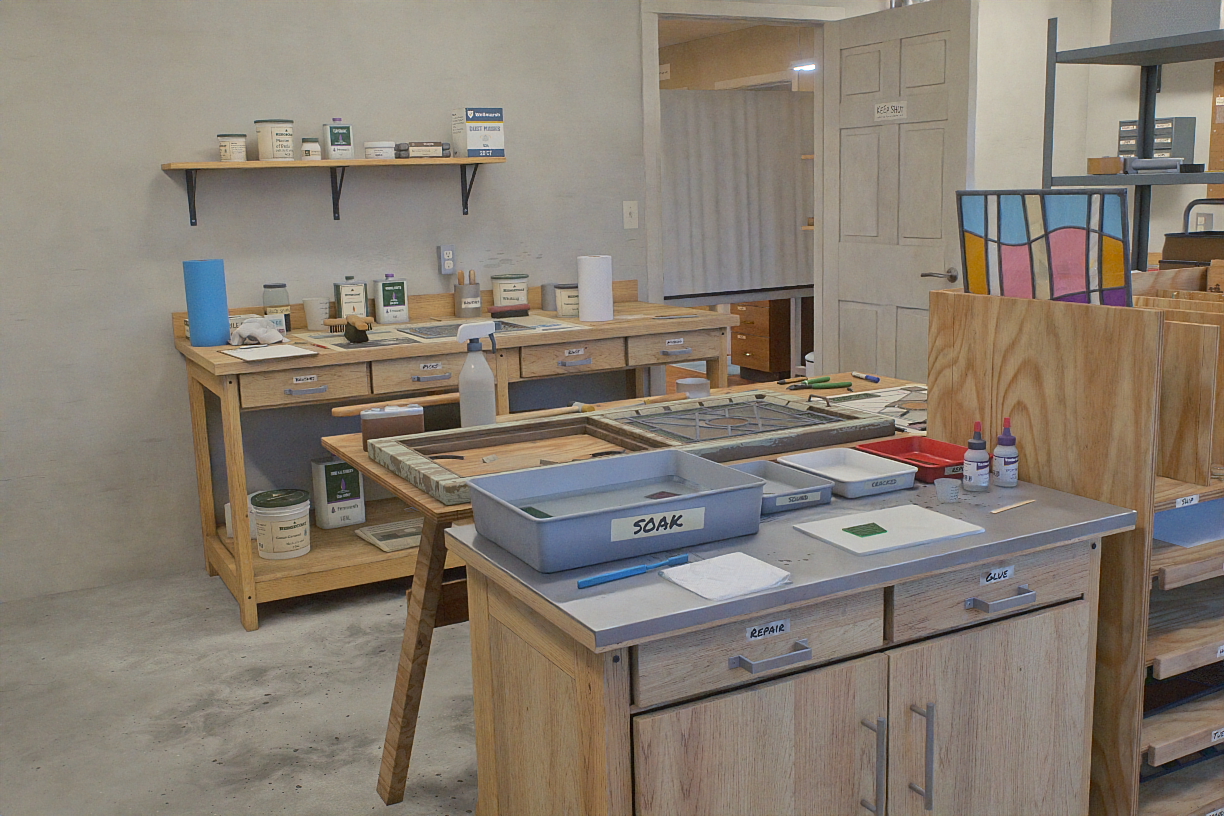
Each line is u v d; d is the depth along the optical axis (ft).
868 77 16.812
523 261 15.860
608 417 8.562
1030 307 7.061
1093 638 6.574
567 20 15.644
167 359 13.931
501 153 14.759
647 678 5.156
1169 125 18.420
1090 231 6.626
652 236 16.670
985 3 18.927
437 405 8.739
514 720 6.115
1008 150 19.621
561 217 16.024
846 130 17.388
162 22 13.372
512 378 13.340
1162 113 19.076
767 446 7.624
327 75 14.306
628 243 16.560
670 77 31.915
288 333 13.975
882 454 7.365
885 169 16.700
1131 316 6.451
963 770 6.166
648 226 16.616
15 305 13.101
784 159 20.132
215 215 13.943
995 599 6.098
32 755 9.730
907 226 16.455
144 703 10.668
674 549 5.947
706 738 5.347
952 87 15.410
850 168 17.369
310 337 13.495
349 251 14.746
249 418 14.476
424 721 10.139
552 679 5.616
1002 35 19.192
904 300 16.658
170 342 13.918
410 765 9.369
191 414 13.999
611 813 5.229
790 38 27.218
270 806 8.804
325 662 11.479
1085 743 6.676
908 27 15.990
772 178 20.040
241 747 9.761
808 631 5.543
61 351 13.387
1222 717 7.155
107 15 13.102
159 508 14.138
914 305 16.492
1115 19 11.598
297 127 14.232
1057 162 20.183
